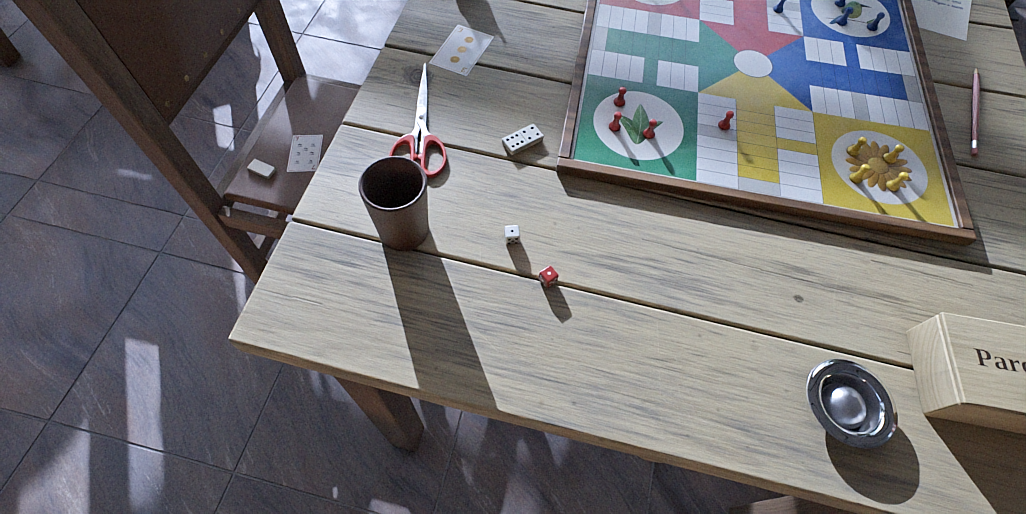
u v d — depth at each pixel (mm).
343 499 1145
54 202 1472
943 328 516
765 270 595
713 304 572
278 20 1021
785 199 625
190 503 1129
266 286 560
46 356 1266
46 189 1491
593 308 564
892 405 507
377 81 709
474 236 600
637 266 590
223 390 1245
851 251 612
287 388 1254
